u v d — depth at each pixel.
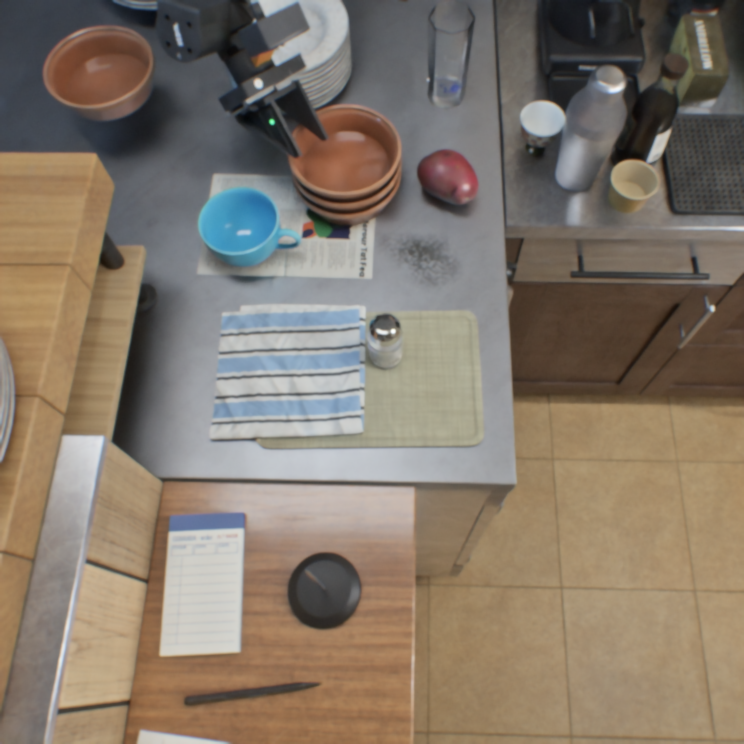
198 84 1.072
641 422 1.910
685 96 1.158
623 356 1.625
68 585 0.607
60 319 0.652
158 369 0.887
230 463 0.838
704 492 1.833
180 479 0.835
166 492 0.816
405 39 1.101
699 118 1.165
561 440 1.894
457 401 0.859
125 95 0.919
